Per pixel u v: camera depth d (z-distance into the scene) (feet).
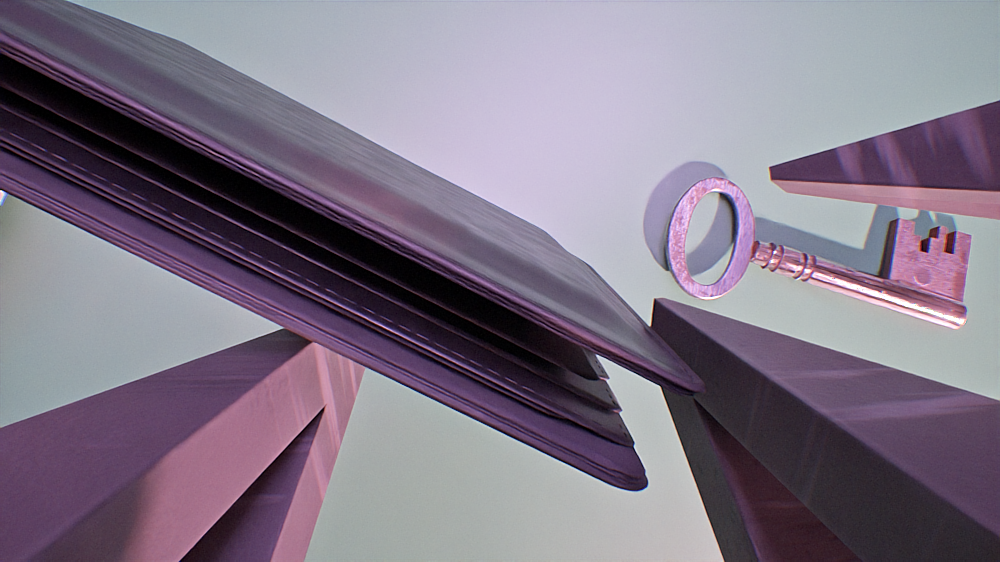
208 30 0.974
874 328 0.957
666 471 0.921
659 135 0.981
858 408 0.188
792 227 0.971
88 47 0.238
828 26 1.012
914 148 0.205
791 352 0.237
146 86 0.235
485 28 0.991
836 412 0.186
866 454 0.167
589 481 0.915
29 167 0.243
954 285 0.942
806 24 1.011
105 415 0.194
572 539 0.905
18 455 0.169
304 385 0.262
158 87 0.239
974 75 1.011
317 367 0.275
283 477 0.262
